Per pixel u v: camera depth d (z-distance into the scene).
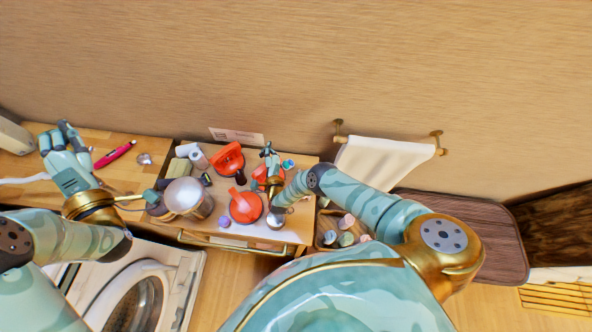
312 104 0.622
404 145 0.609
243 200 0.674
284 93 0.598
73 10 0.466
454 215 0.959
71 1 0.449
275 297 0.212
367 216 0.335
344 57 0.480
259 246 1.192
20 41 0.559
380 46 0.448
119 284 0.728
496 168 0.787
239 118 0.724
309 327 0.205
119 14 0.460
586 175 0.752
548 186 0.850
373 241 0.273
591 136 0.590
